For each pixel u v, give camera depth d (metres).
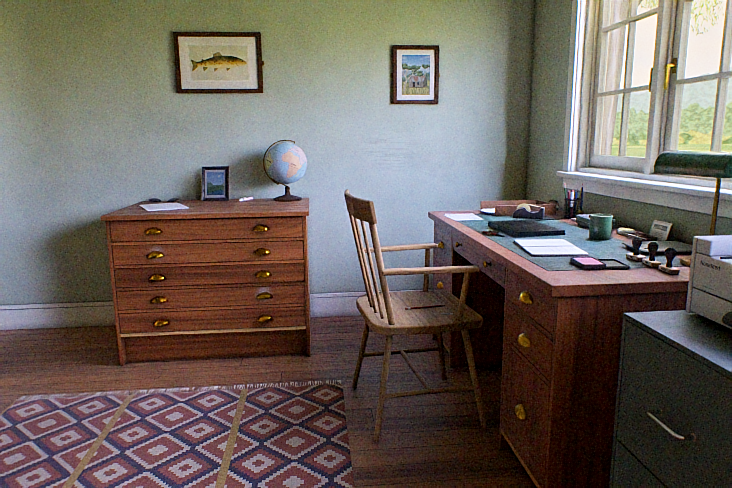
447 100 3.463
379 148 3.480
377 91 3.412
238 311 2.879
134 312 2.828
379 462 1.988
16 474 1.934
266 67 3.323
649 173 2.350
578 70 2.886
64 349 3.116
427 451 2.055
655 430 1.270
